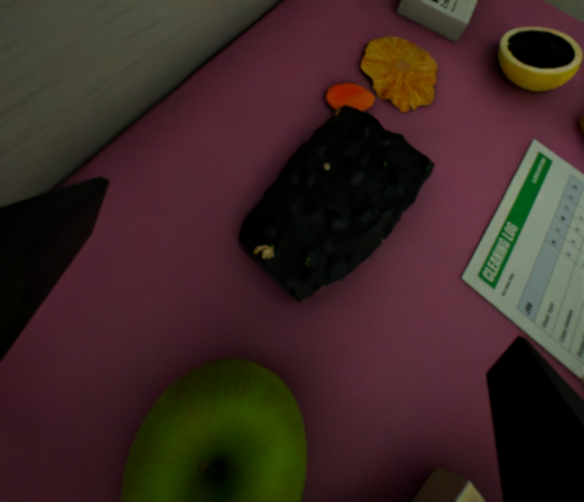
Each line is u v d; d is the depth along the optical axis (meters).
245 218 0.258
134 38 0.240
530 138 0.344
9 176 0.213
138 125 0.280
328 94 0.319
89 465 0.178
